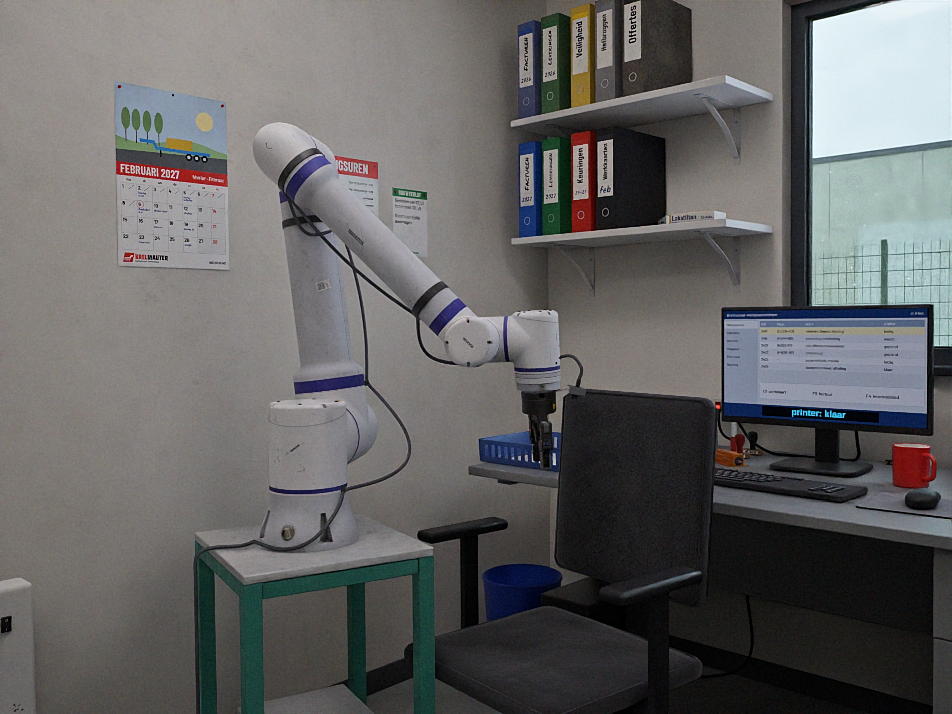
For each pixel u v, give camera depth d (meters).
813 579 2.445
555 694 1.611
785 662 2.734
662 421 1.894
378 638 2.753
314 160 1.814
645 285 3.040
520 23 3.193
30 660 1.898
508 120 3.154
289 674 2.516
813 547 2.442
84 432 2.088
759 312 2.412
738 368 2.456
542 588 2.819
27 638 1.893
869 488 2.074
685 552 1.828
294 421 1.743
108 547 2.133
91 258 2.093
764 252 2.742
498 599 2.843
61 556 2.054
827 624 2.641
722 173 2.831
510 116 3.161
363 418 1.977
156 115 2.201
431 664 1.759
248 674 1.577
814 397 2.323
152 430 2.209
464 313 1.792
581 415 2.087
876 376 2.221
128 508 2.168
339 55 2.610
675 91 2.599
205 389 2.312
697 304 2.905
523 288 3.227
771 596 2.530
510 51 3.156
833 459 2.353
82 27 2.070
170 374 2.241
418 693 1.757
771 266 2.728
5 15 1.949
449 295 1.800
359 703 1.909
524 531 3.252
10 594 1.867
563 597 2.500
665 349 2.993
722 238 2.837
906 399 2.177
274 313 2.461
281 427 1.753
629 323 3.089
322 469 1.757
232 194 2.361
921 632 2.256
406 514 2.830
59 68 2.034
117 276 2.139
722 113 2.825
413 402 2.844
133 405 2.173
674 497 1.860
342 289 1.995
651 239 2.897
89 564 2.101
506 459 2.453
